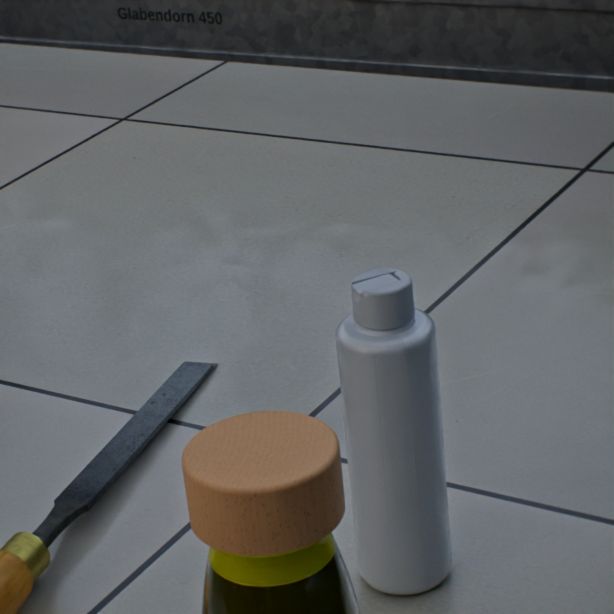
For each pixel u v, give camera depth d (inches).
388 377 32.03
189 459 24.77
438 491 33.49
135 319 47.94
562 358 42.74
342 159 57.62
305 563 24.76
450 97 62.13
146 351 45.99
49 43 94.12
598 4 75.68
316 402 42.20
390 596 34.38
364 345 31.98
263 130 61.32
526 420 40.14
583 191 52.48
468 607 33.72
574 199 51.99
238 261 50.79
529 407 40.69
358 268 49.27
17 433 42.63
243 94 65.42
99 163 60.23
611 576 34.08
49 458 41.27
